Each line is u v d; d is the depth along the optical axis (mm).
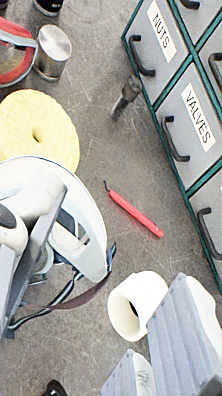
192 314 106
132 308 583
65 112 663
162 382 105
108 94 713
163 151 715
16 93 606
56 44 647
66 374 514
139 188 665
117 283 588
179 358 101
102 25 771
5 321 114
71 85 688
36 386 496
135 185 664
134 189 660
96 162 650
